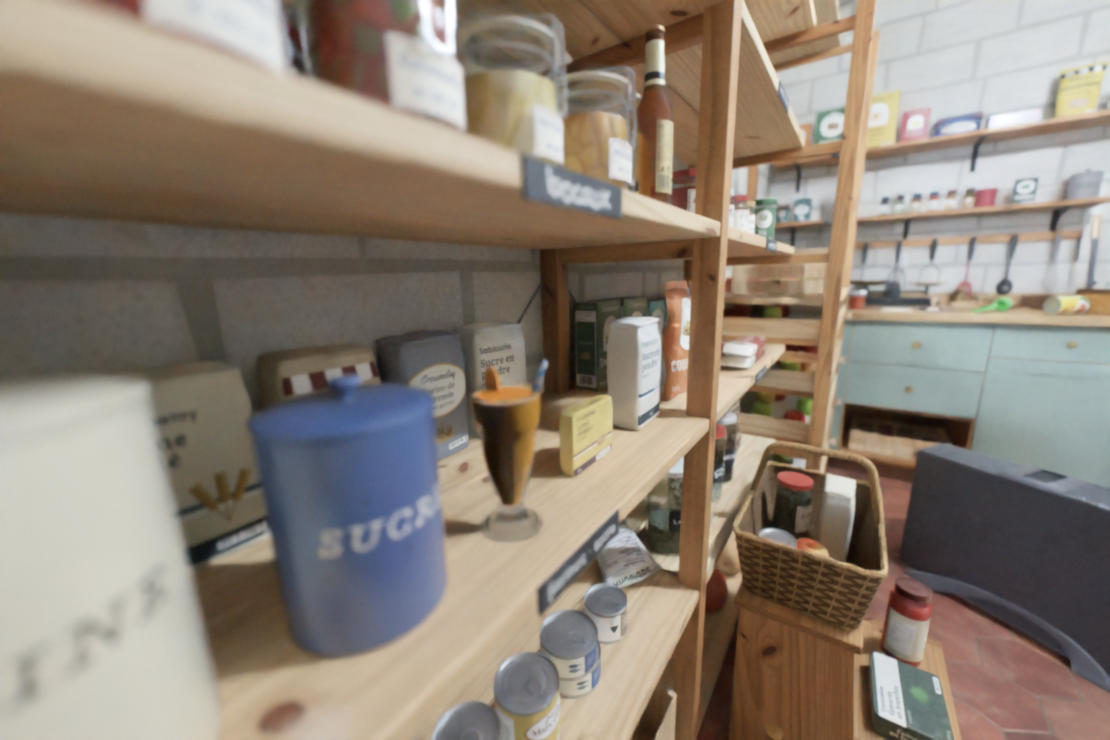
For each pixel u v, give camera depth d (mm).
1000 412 1936
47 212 318
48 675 153
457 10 603
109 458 171
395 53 258
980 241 2262
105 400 172
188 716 205
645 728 901
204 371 358
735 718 937
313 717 240
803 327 1414
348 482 254
